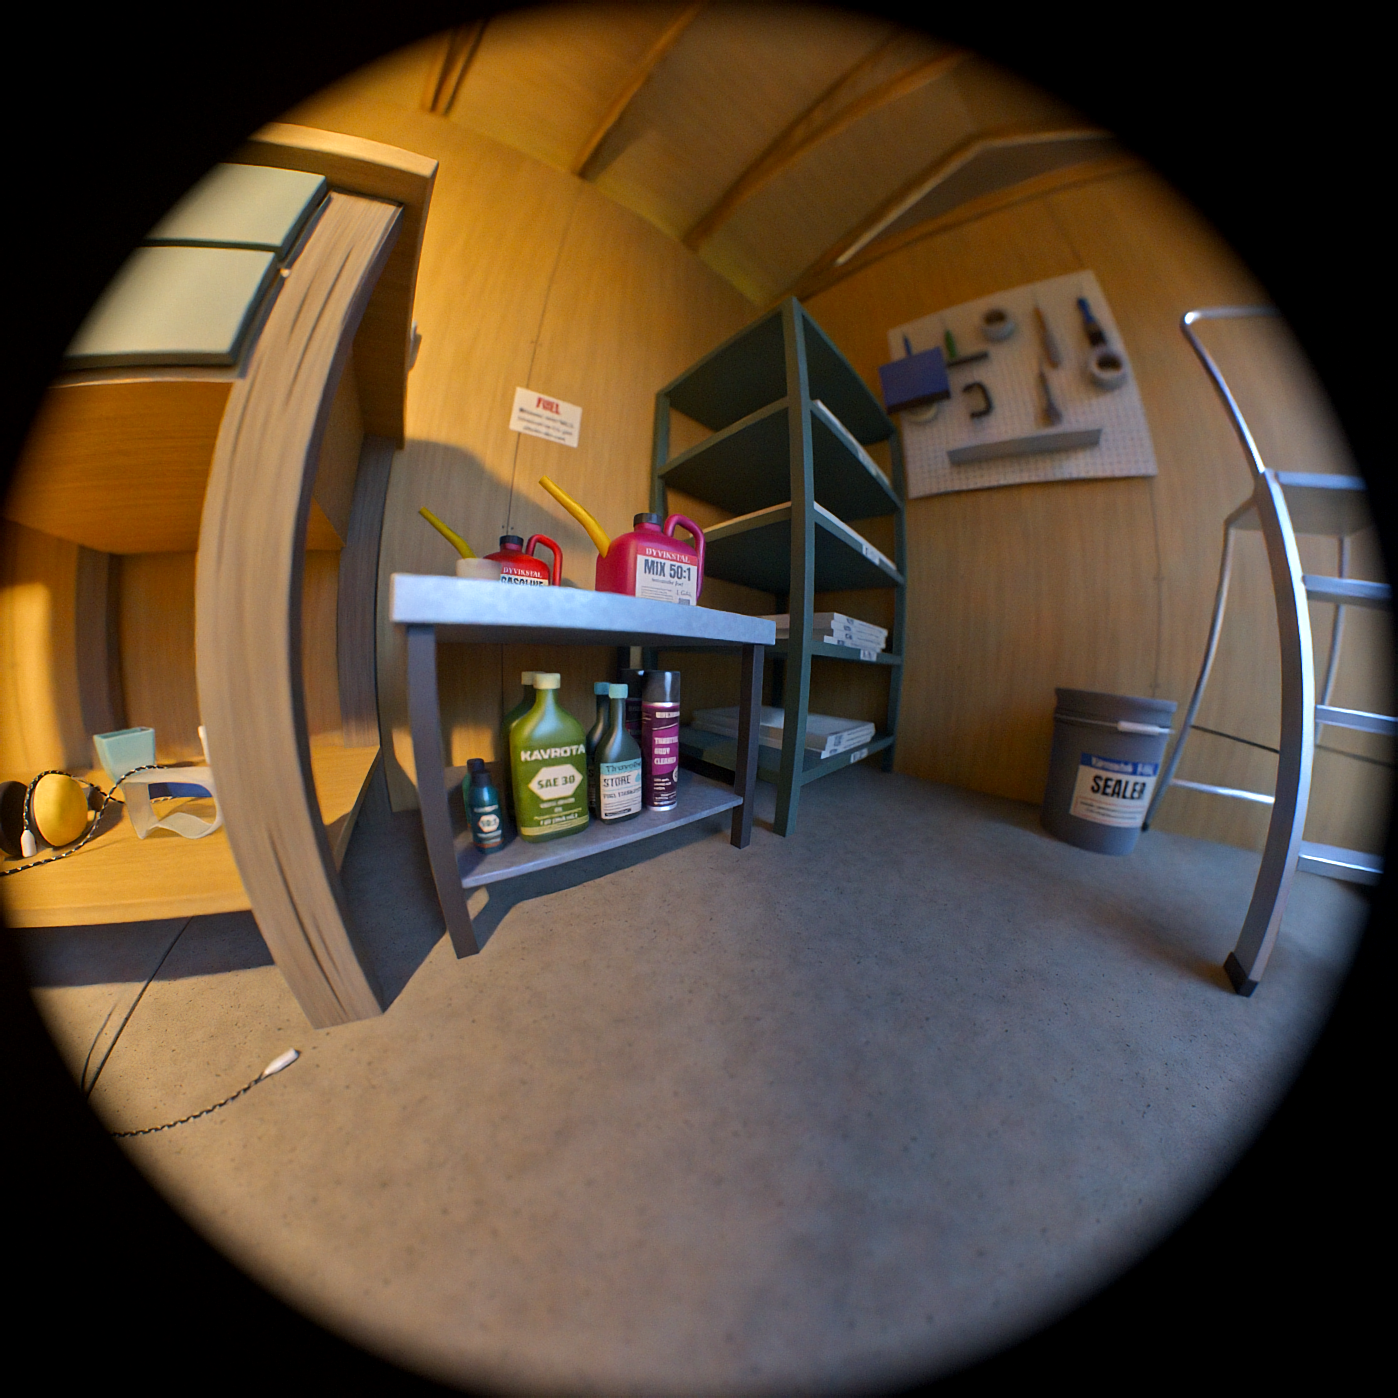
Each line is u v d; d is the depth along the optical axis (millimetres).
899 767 1170
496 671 825
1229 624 349
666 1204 125
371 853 512
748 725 641
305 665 531
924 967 341
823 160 551
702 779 759
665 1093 218
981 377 726
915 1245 73
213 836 199
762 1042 271
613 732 521
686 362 1033
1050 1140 103
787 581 1220
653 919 465
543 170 476
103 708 201
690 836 725
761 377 837
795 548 655
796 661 678
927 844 655
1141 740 432
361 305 153
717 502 1173
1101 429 471
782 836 726
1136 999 181
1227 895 228
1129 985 202
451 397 614
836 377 787
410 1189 95
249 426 123
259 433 131
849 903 492
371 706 597
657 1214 118
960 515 918
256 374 112
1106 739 492
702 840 709
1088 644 674
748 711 639
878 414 916
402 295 227
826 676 1387
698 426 1117
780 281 1165
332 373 158
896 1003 297
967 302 670
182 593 324
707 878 574
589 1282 68
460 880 340
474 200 421
